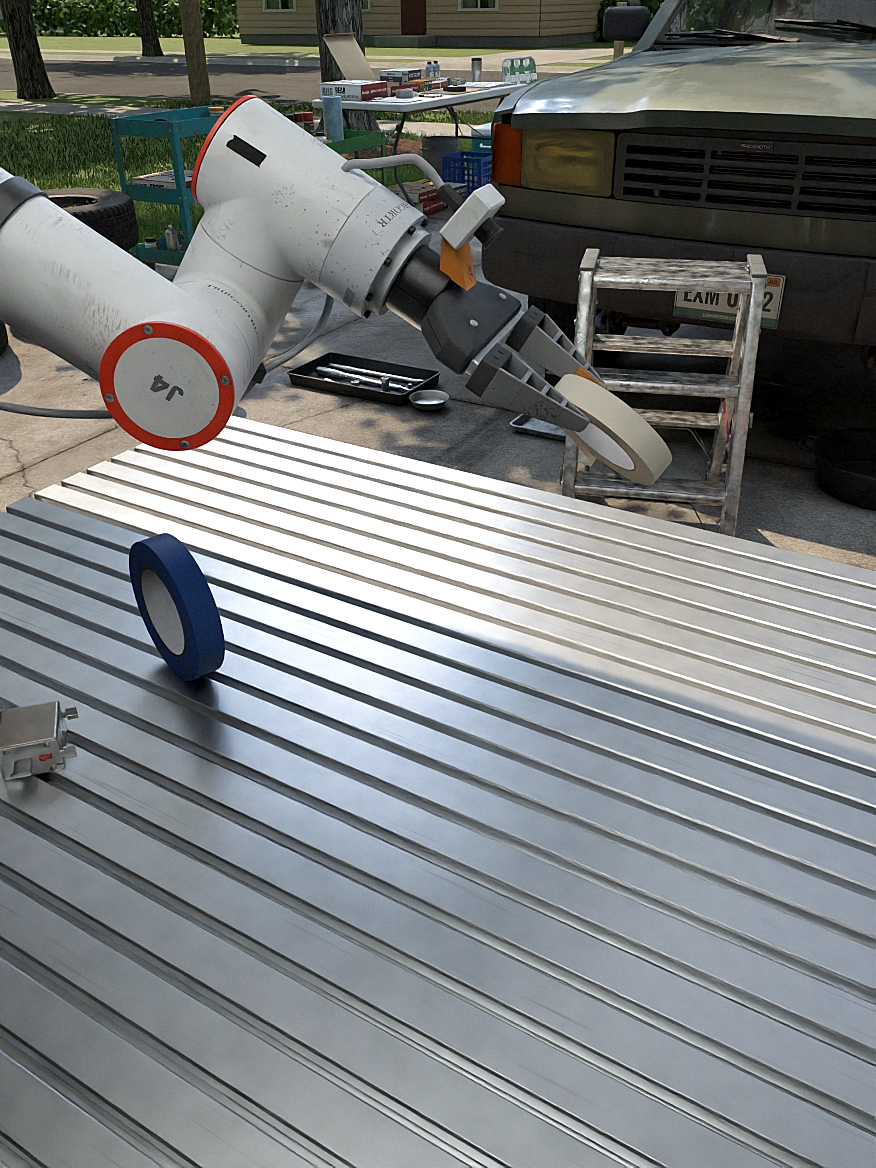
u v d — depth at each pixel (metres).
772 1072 0.526
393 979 0.576
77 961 0.588
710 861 0.652
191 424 0.581
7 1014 0.558
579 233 2.954
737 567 0.985
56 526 1.083
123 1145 0.494
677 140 2.722
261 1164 0.485
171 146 4.676
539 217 3.083
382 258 0.613
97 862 0.668
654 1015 0.556
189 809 0.698
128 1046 0.540
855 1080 0.519
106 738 0.766
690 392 2.291
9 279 0.545
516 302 0.683
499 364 0.597
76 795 0.729
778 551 1.013
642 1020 0.564
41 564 1.004
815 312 2.684
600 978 0.575
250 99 0.622
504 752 0.754
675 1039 0.541
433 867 0.649
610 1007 0.558
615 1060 0.531
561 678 0.828
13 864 0.655
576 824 0.691
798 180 2.613
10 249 0.540
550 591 0.949
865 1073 0.523
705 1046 0.545
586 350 2.315
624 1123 0.501
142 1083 0.522
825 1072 0.523
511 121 2.995
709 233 2.793
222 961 0.587
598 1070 0.538
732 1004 0.559
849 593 0.941
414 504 1.115
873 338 2.660
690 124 2.672
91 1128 0.501
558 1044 0.550
